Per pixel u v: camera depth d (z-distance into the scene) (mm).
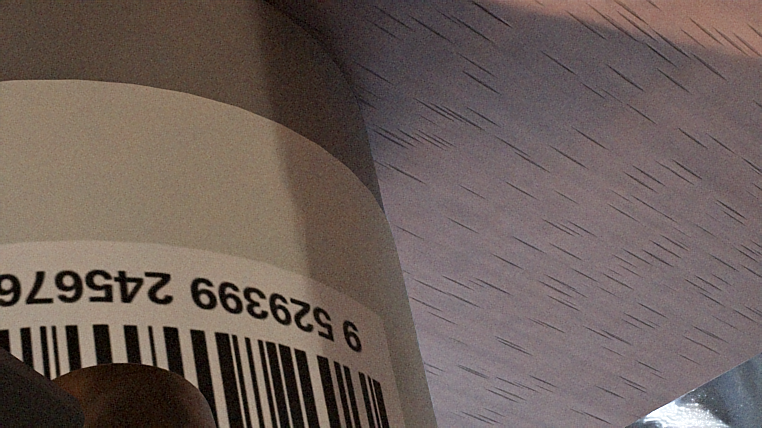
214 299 157
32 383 56
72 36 169
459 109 217
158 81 170
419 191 230
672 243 252
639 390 287
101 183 159
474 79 213
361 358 166
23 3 171
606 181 236
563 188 235
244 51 180
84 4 172
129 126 164
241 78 177
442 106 216
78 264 153
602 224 244
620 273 256
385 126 217
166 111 168
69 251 154
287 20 191
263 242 165
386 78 210
